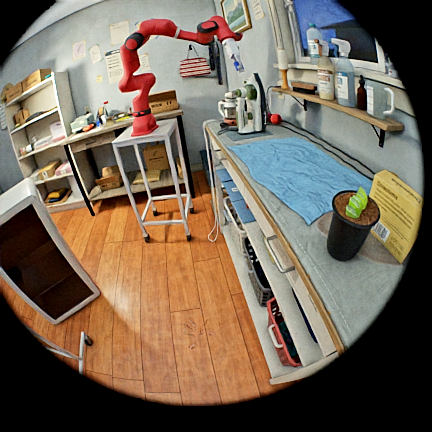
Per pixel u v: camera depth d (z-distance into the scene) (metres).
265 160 0.693
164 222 1.553
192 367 0.725
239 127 0.941
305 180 0.550
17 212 0.707
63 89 1.733
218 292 1.175
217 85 2.204
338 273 0.276
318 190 0.497
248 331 0.891
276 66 1.014
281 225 0.422
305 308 0.340
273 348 0.694
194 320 1.013
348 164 0.590
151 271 1.389
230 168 0.905
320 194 0.480
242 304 1.065
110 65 1.907
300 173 0.586
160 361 0.765
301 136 0.863
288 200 0.484
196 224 1.792
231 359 0.746
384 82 0.350
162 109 1.795
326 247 0.336
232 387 0.576
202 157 2.546
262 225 0.602
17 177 2.270
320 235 0.368
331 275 0.278
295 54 0.928
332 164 0.601
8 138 1.970
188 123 2.374
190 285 1.252
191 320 1.014
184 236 1.681
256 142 0.842
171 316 1.050
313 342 0.346
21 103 1.786
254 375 0.622
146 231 1.652
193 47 1.898
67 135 1.836
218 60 2.015
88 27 1.604
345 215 0.261
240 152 0.778
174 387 0.603
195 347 0.845
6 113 1.508
